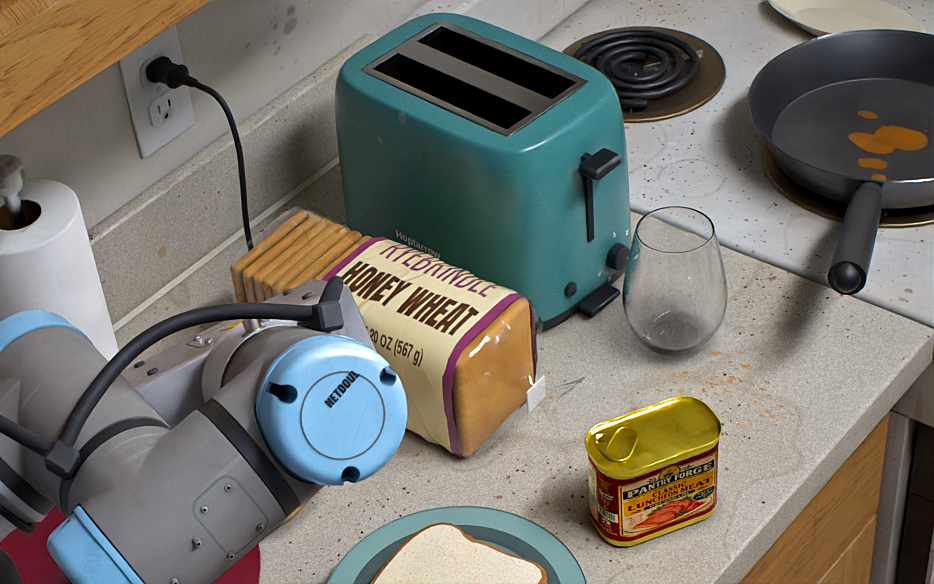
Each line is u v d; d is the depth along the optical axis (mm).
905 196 1538
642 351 1493
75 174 1540
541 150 1417
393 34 1574
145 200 1594
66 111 1503
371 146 1531
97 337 1412
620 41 1843
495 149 1419
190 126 1620
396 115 1485
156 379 868
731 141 1702
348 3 1727
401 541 1348
